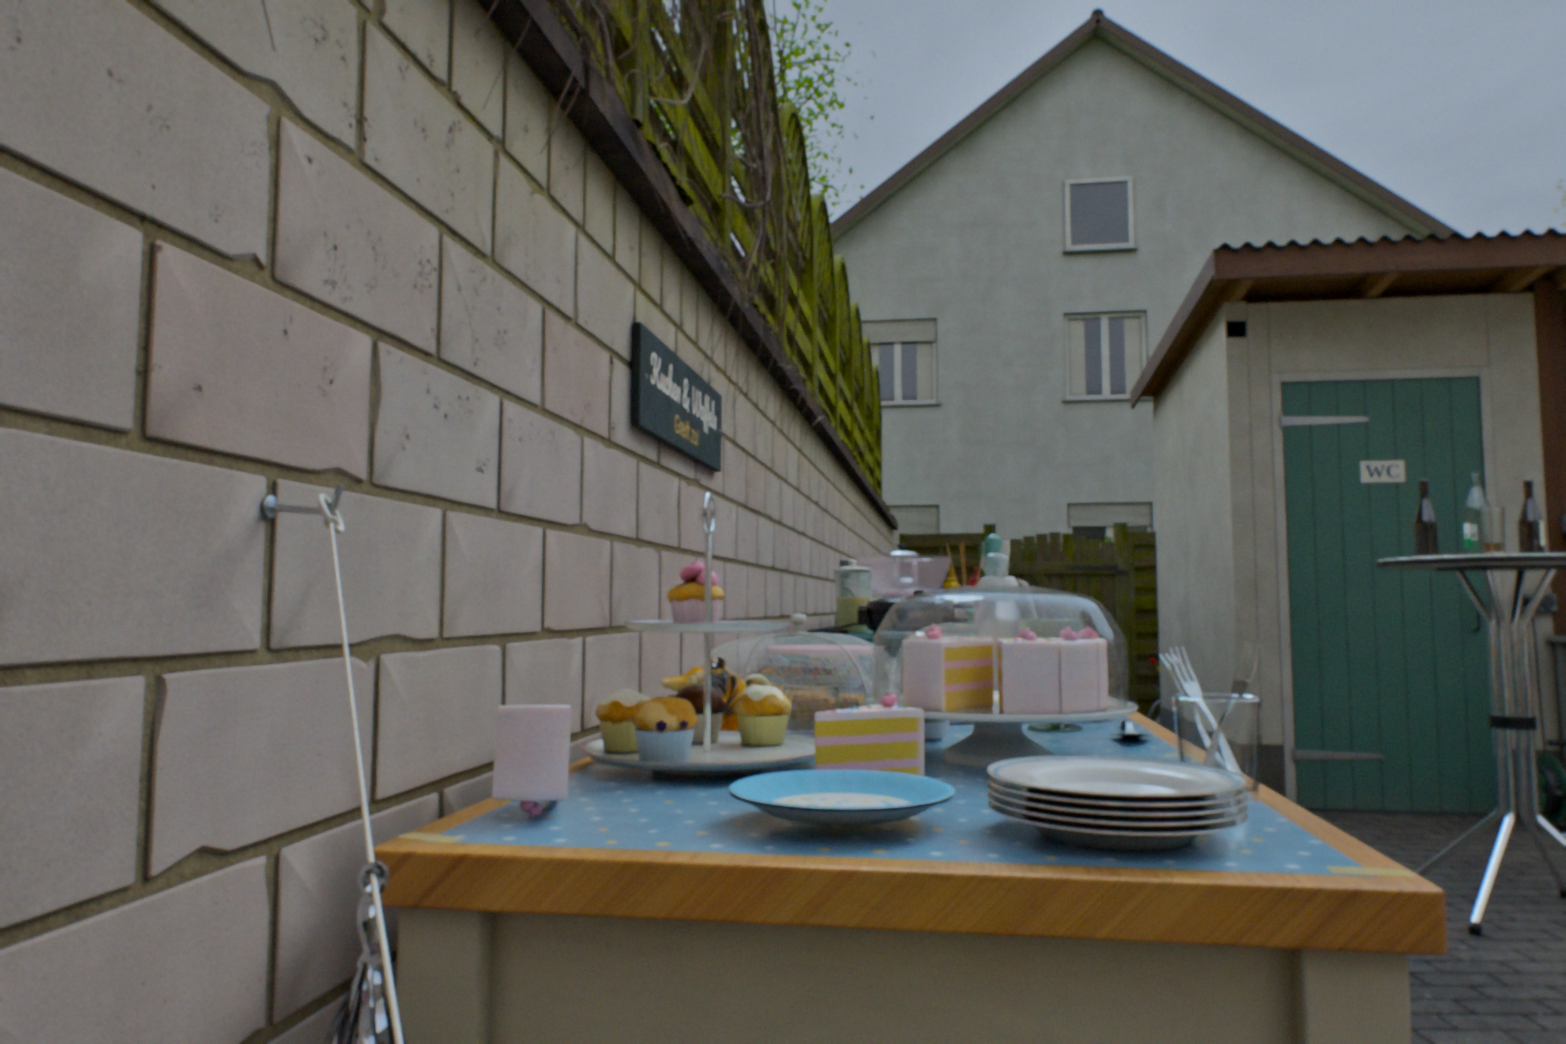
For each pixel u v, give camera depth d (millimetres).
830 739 1008
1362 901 677
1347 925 677
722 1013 771
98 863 578
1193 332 5885
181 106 648
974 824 870
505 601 1110
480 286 1061
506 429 1117
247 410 705
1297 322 5123
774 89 3059
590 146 1402
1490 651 3393
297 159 763
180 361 644
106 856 584
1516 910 3351
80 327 570
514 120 1147
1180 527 6227
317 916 776
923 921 717
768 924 735
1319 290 5262
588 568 1365
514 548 1135
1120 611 8311
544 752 883
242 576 699
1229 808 760
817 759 1002
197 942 653
